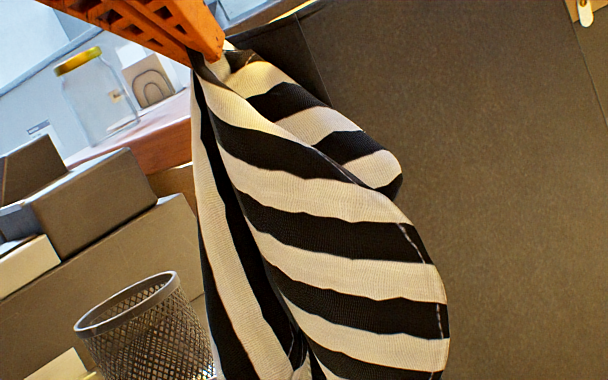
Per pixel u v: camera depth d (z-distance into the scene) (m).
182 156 1.247
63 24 8.321
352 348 0.318
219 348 0.336
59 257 1.112
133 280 1.134
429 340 0.305
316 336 0.327
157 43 0.330
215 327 0.337
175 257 1.164
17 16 8.171
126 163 1.163
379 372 0.316
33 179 1.240
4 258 1.081
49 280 1.085
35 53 8.215
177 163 1.264
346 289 0.311
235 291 0.334
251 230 0.335
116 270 1.125
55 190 1.117
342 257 0.310
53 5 0.315
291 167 0.314
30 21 8.223
